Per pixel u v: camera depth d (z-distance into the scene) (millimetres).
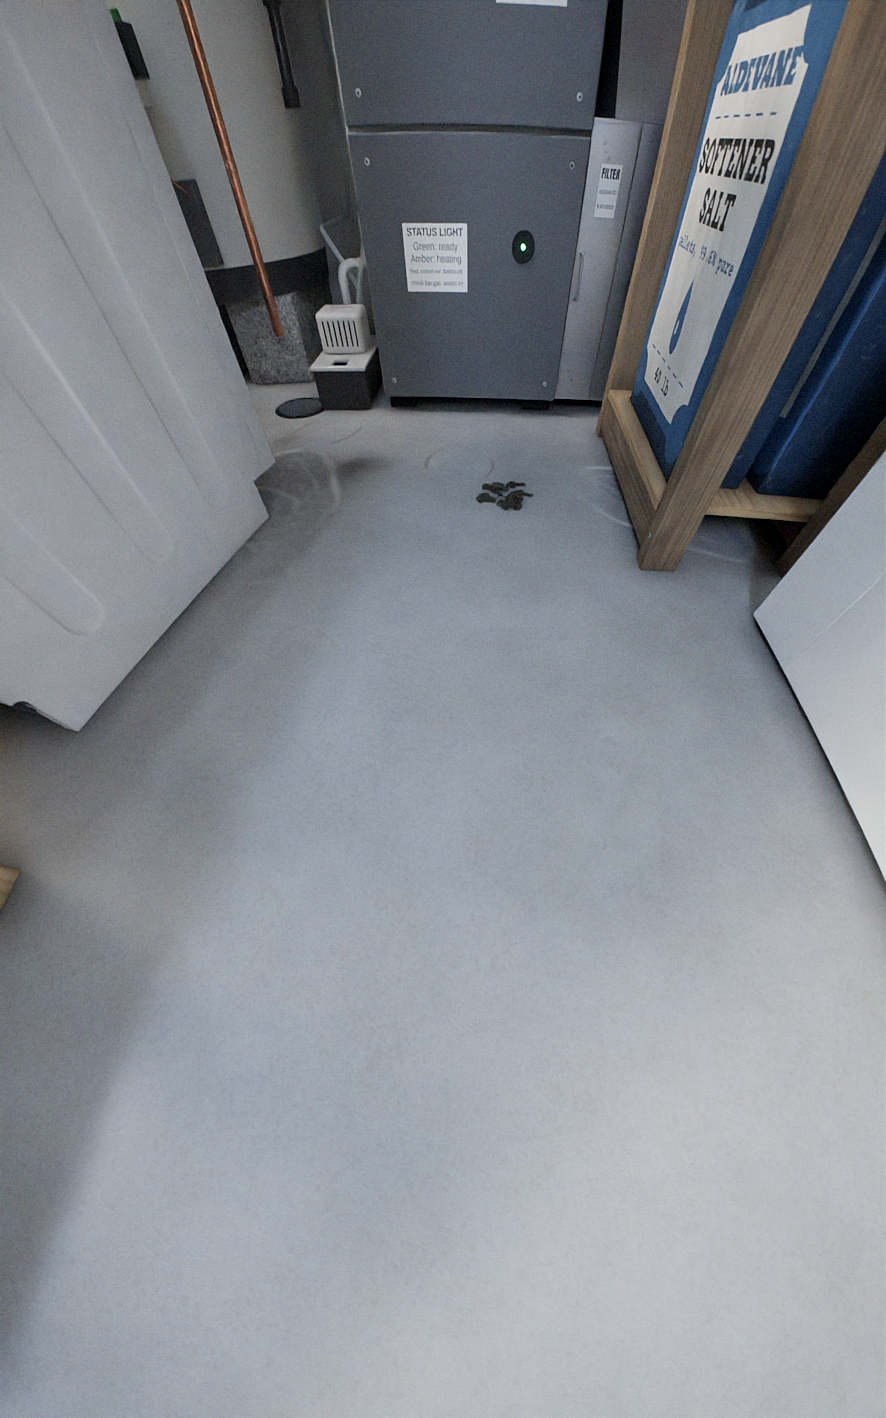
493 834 427
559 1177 287
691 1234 267
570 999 350
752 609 609
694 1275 255
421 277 740
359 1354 235
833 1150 289
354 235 1099
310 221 868
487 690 524
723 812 439
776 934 375
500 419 945
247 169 716
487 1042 333
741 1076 318
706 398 450
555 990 353
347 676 535
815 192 283
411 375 892
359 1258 262
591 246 705
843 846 419
